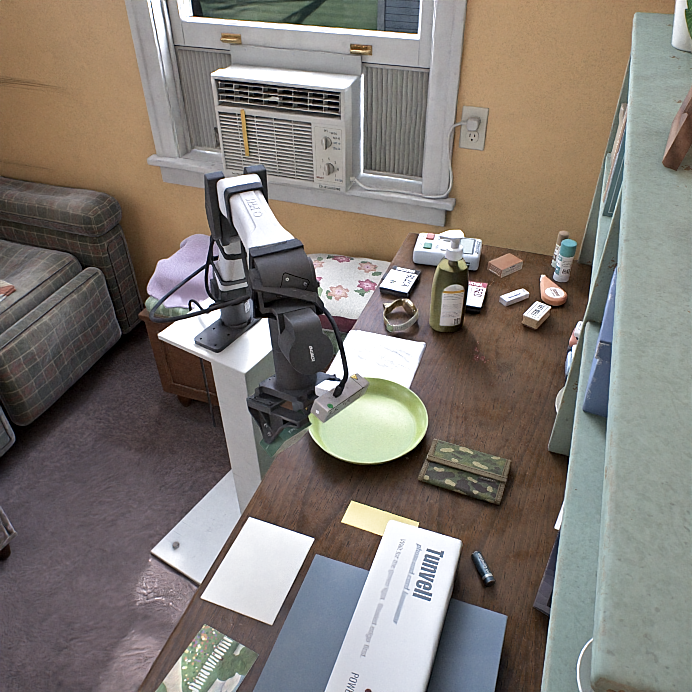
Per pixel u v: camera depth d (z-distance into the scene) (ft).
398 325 4.235
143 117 6.656
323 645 2.534
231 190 2.959
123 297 7.588
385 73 5.756
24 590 5.530
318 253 6.412
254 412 2.943
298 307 2.614
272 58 5.939
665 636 0.862
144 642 5.164
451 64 5.221
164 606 5.405
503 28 4.981
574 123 5.224
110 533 5.978
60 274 6.846
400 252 5.110
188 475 6.515
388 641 2.419
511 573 2.882
